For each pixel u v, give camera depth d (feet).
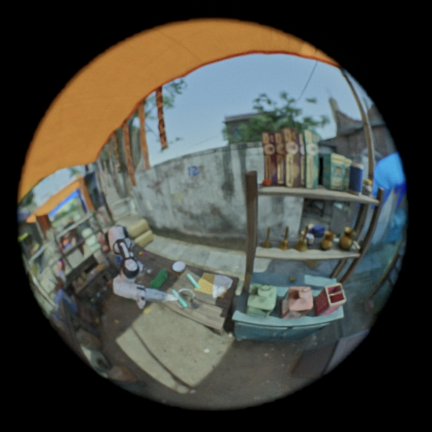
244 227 6.592
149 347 2.092
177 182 7.116
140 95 1.301
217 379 1.025
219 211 6.818
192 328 3.213
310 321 1.016
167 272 3.385
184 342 2.591
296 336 1.467
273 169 1.423
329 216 8.723
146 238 9.095
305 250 1.414
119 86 0.668
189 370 1.397
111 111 1.236
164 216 9.019
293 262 5.460
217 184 6.150
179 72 0.939
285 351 1.530
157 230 10.307
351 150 4.961
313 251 1.364
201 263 6.843
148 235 9.302
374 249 2.391
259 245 1.826
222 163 5.567
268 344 2.083
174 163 6.614
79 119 0.680
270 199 5.358
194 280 3.040
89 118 0.923
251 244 1.595
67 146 1.025
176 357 1.902
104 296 3.978
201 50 0.472
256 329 1.693
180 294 2.609
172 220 8.799
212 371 1.388
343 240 1.088
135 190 9.374
